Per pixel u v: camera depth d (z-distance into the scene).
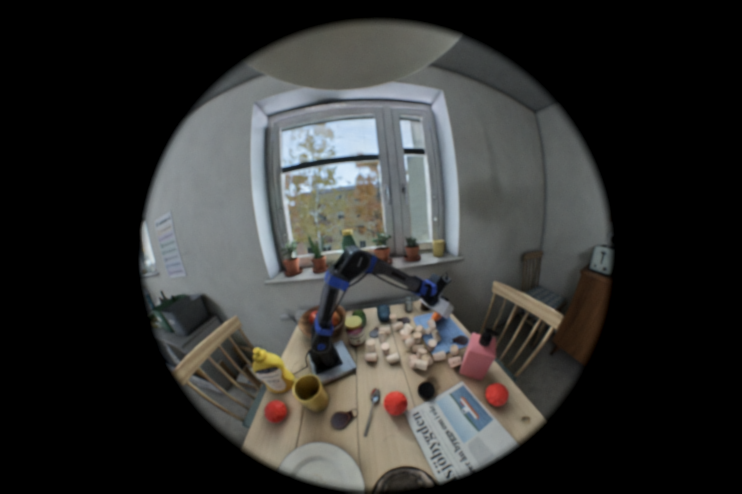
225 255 0.708
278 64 0.111
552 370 0.528
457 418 0.209
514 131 0.706
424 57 0.129
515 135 0.717
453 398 0.263
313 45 0.110
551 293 0.863
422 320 0.615
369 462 0.142
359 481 0.098
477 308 1.087
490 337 0.289
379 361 0.433
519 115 0.662
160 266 0.588
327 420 0.237
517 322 1.157
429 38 0.095
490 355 0.267
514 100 0.616
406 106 0.760
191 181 0.521
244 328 0.865
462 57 0.402
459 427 0.186
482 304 1.085
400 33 0.101
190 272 0.678
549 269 0.955
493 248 0.946
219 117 0.443
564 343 0.533
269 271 0.794
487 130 0.697
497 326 1.207
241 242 0.708
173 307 0.508
